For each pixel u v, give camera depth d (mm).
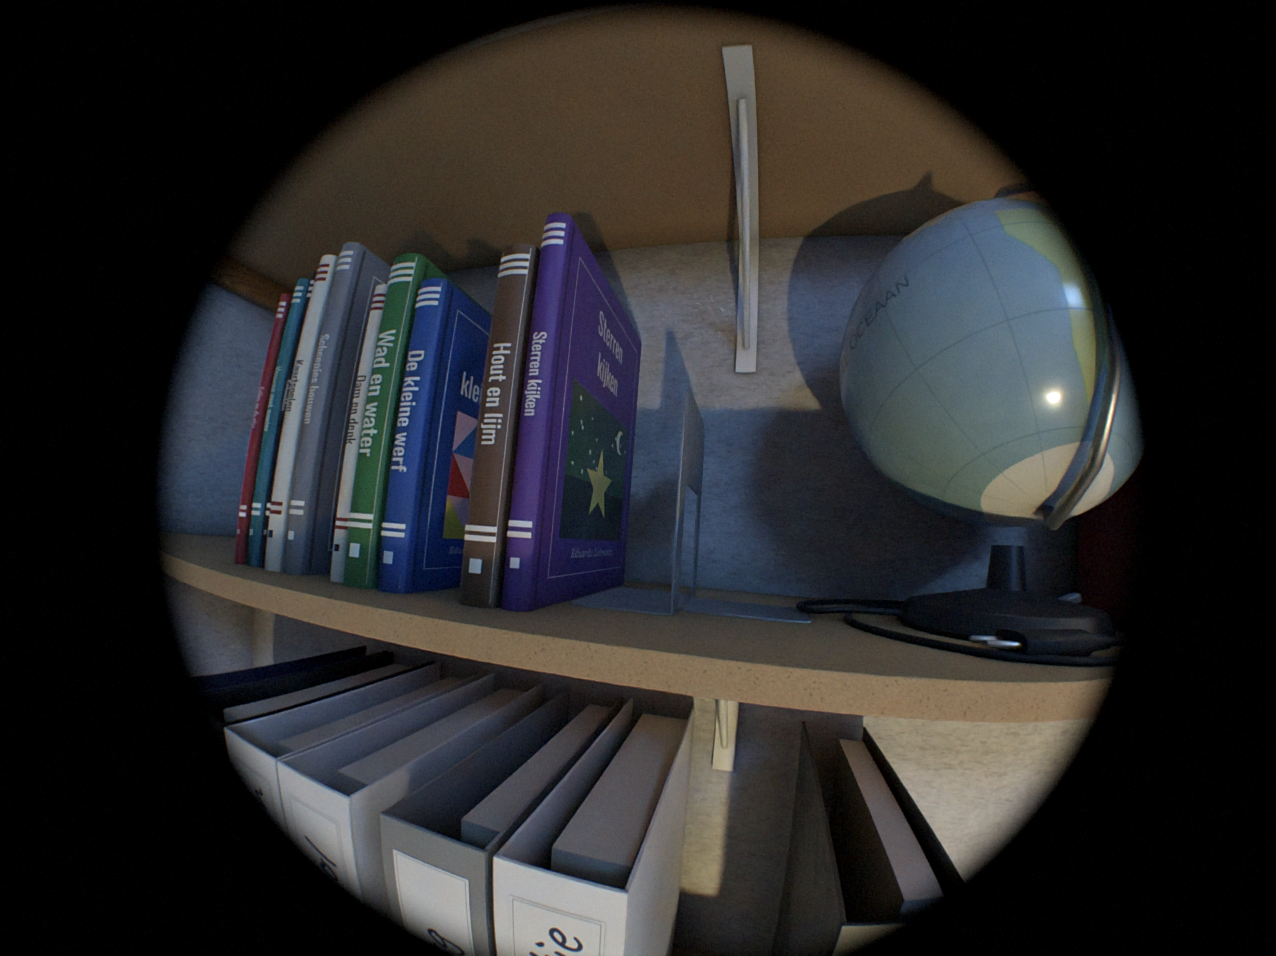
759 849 443
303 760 277
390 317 310
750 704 465
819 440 480
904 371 259
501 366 280
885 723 431
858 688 172
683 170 423
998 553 287
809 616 325
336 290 335
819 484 475
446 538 330
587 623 243
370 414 303
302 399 330
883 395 279
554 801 285
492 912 216
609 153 406
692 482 351
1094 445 196
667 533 508
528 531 268
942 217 260
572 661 202
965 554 431
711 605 340
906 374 258
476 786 327
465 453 347
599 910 197
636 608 299
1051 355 198
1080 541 386
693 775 469
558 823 291
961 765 406
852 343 308
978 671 175
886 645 229
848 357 316
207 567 279
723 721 376
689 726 427
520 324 284
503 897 208
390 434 304
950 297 230
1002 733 400
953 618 257
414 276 314
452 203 481
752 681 183
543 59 301
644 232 527
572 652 202
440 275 340
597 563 381
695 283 536
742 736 463
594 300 345
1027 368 207
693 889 452
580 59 302
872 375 284
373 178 432
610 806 290
